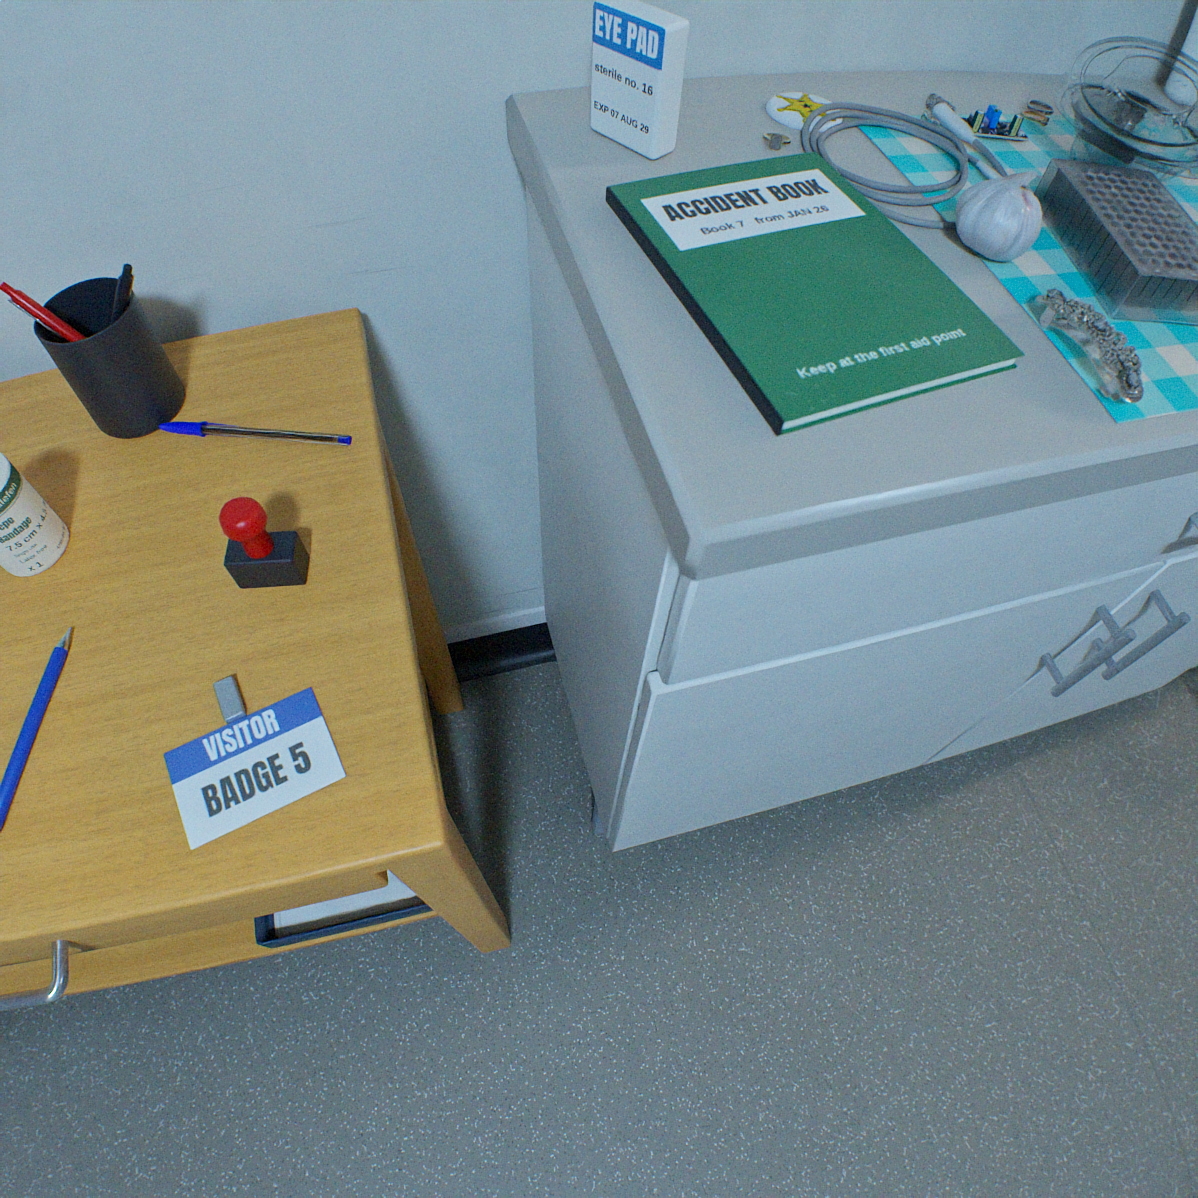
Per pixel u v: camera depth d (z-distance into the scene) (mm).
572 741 1217
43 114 438
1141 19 552
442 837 397
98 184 491
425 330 686
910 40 549
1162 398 370
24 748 406
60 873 378
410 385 737
